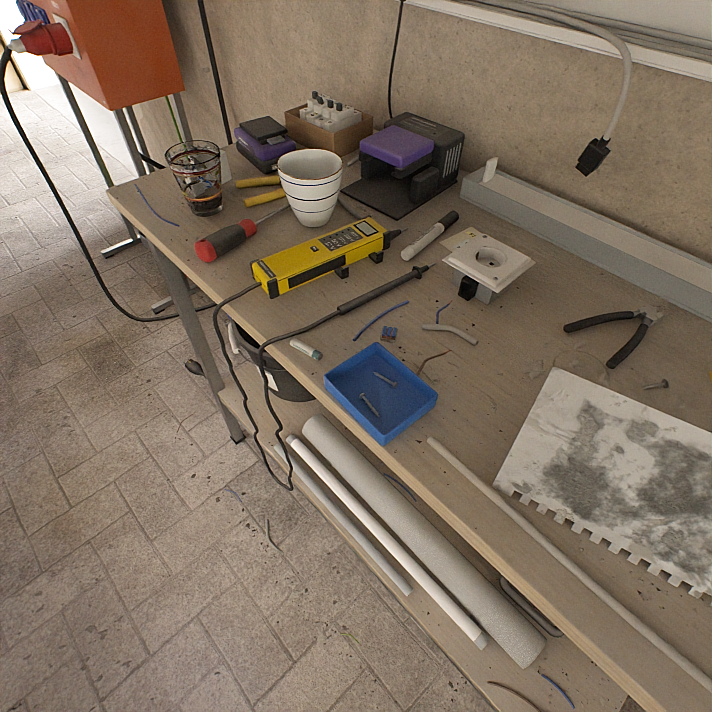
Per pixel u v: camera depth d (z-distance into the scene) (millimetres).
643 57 506
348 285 604
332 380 494
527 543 386
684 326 558
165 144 1886
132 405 1496
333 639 1067
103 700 989
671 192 608
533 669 804
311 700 992
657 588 364
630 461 364
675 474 351
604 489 375
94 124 2910
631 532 372
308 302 582
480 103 744
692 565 356
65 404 1496
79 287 1878
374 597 1126
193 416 1469
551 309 577
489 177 724
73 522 1242
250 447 1397
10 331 1711
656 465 356
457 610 842
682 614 352
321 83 998
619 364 518
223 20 1140
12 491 1299
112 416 1467
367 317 565
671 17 512
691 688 322
